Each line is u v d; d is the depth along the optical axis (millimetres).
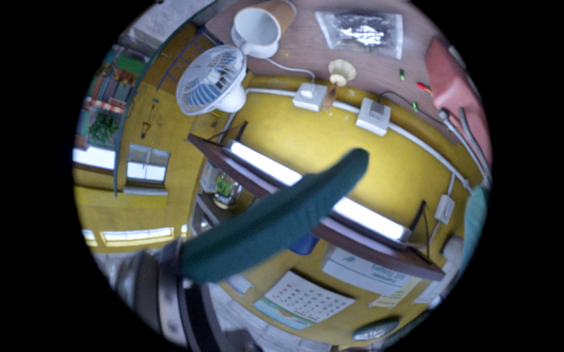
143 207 1078
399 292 123
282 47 252
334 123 314
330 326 174
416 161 203
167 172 1462
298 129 354
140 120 792
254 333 818
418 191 191
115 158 360
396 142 236
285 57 295
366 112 250
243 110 462
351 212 177
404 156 223
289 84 392
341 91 313
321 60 252
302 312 232
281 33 128
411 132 214
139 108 708
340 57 210
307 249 200
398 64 120
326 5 75
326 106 255
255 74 459
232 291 378
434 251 108
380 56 136
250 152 276
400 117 231
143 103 731
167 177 1484
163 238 1604
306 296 248
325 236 136
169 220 1675
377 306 140
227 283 394
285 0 82
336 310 192
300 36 190
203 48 981
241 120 456
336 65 231
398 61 113
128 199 802
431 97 110
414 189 199
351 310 178
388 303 122
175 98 1124
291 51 259
